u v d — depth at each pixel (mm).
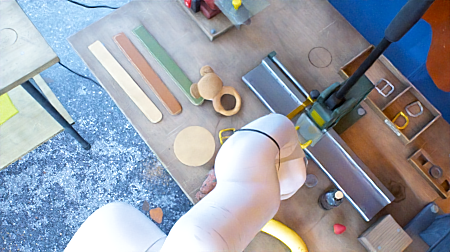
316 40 1055
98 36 1007
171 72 988
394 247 852
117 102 955
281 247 879
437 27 870
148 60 997
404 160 967
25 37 1089
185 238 414
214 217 434
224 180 510
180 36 1026
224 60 1014
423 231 885
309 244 886
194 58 1009
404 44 1083
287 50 1038
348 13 1193
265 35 1047
